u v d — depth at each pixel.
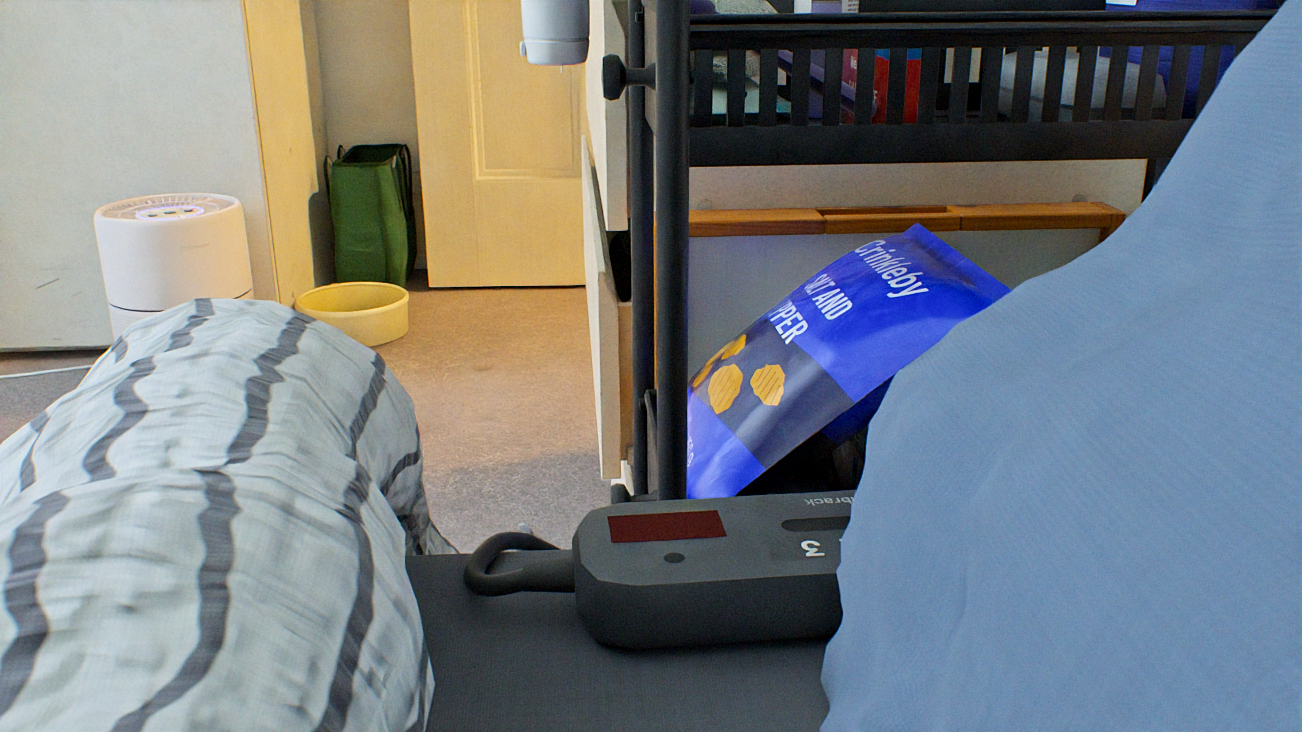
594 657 0.324
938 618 0.156
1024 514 0.123
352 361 0.317
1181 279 0.143
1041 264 0.864
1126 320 0.148
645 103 0.732
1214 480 0.098
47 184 1.943
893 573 0.170
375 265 2.322
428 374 1.966
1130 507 0.104
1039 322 0.167
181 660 0.178
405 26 2.466
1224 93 0.166
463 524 1.448
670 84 0.526
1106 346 0.144
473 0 2.261
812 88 0.589
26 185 1.941
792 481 0.833
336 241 2.304
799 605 0.320
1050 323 0.164
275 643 0.188
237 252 1.846
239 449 0.242
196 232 1.772
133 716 0.165
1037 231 0.855
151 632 0.181
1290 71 0.151
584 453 1.652
